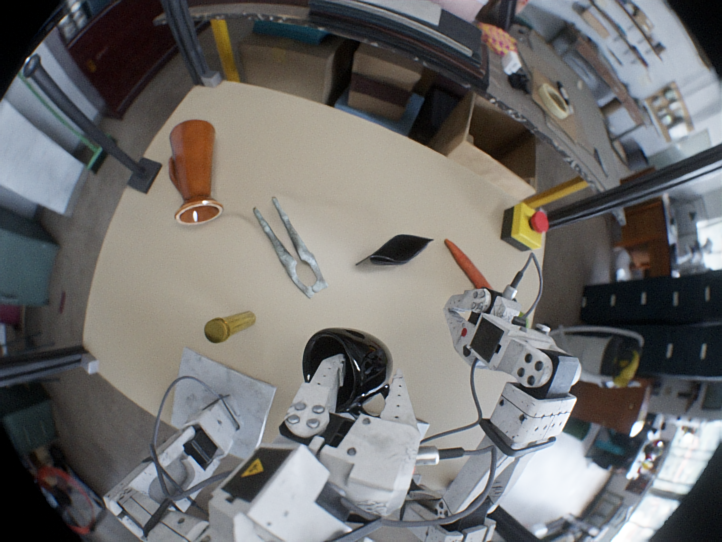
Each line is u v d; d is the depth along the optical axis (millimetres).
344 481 73
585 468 1349
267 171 348
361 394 137
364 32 302
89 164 744
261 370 307
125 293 270
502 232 416
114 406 708
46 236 613
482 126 748
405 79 578
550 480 1213
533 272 430
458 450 93
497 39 377
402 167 396
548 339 139
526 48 456
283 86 702
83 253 784
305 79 654
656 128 1442
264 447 77
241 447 270
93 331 238
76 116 102
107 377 232
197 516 672
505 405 115
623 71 1219
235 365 300
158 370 267
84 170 772
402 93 636
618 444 1033
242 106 353
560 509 1214
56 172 525
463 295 217
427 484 325
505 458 101
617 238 1782
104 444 595
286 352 319
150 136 967
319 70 605
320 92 704
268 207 341
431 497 166
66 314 687
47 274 605
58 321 649
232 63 561
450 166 418
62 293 691
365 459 79
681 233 1901
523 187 586
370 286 356
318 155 368
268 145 353
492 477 72
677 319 550
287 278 334
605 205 281
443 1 289
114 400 717
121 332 258
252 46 522
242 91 356
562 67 520
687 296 501
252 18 295
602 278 1587
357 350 147
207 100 340
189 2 238
